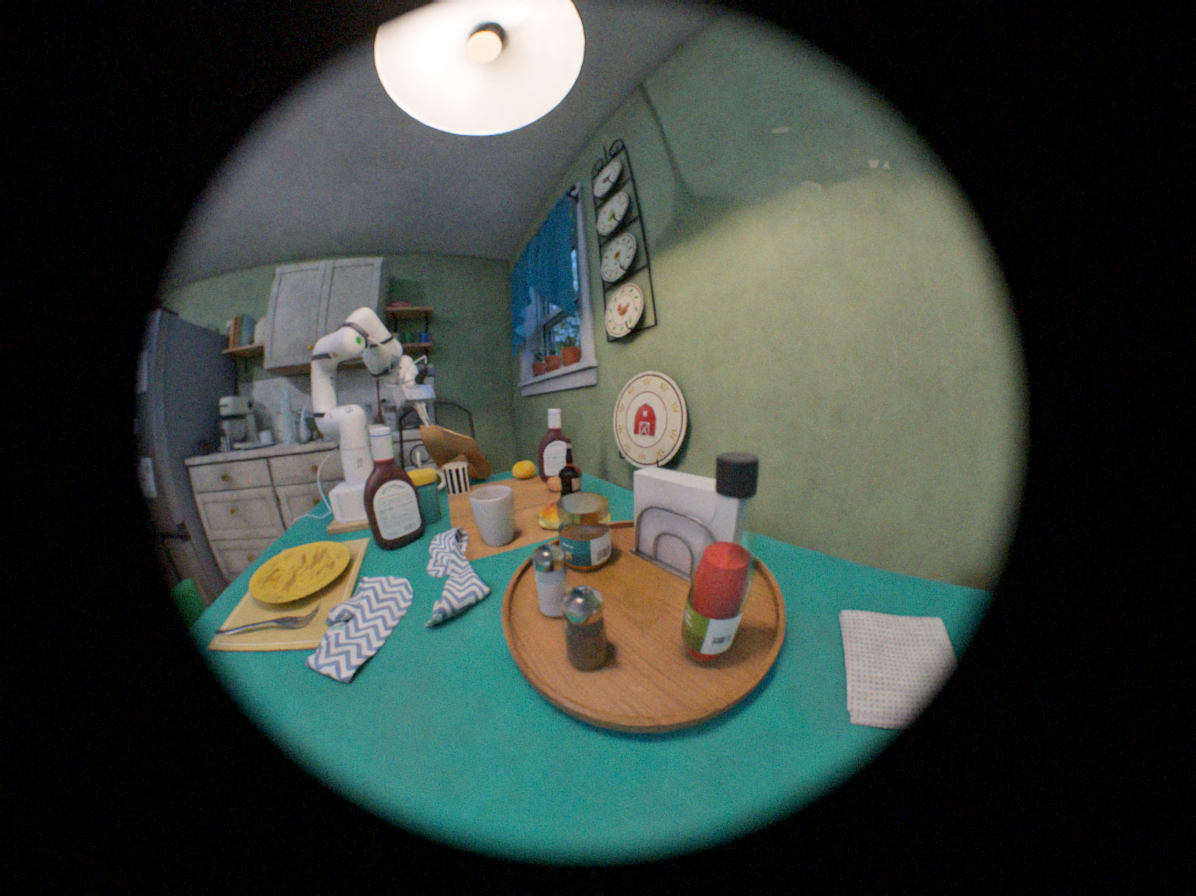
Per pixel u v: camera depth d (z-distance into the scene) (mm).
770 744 57
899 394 211
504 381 2001
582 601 149
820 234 265
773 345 410
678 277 582
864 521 263
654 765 69
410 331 1561
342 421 424
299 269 811
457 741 82
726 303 484
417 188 874
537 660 159
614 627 197
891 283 184
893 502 218
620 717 96
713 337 531
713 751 69
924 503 166
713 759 62
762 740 63
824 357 324
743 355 473
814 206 251
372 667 127
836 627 130
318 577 221
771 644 133
